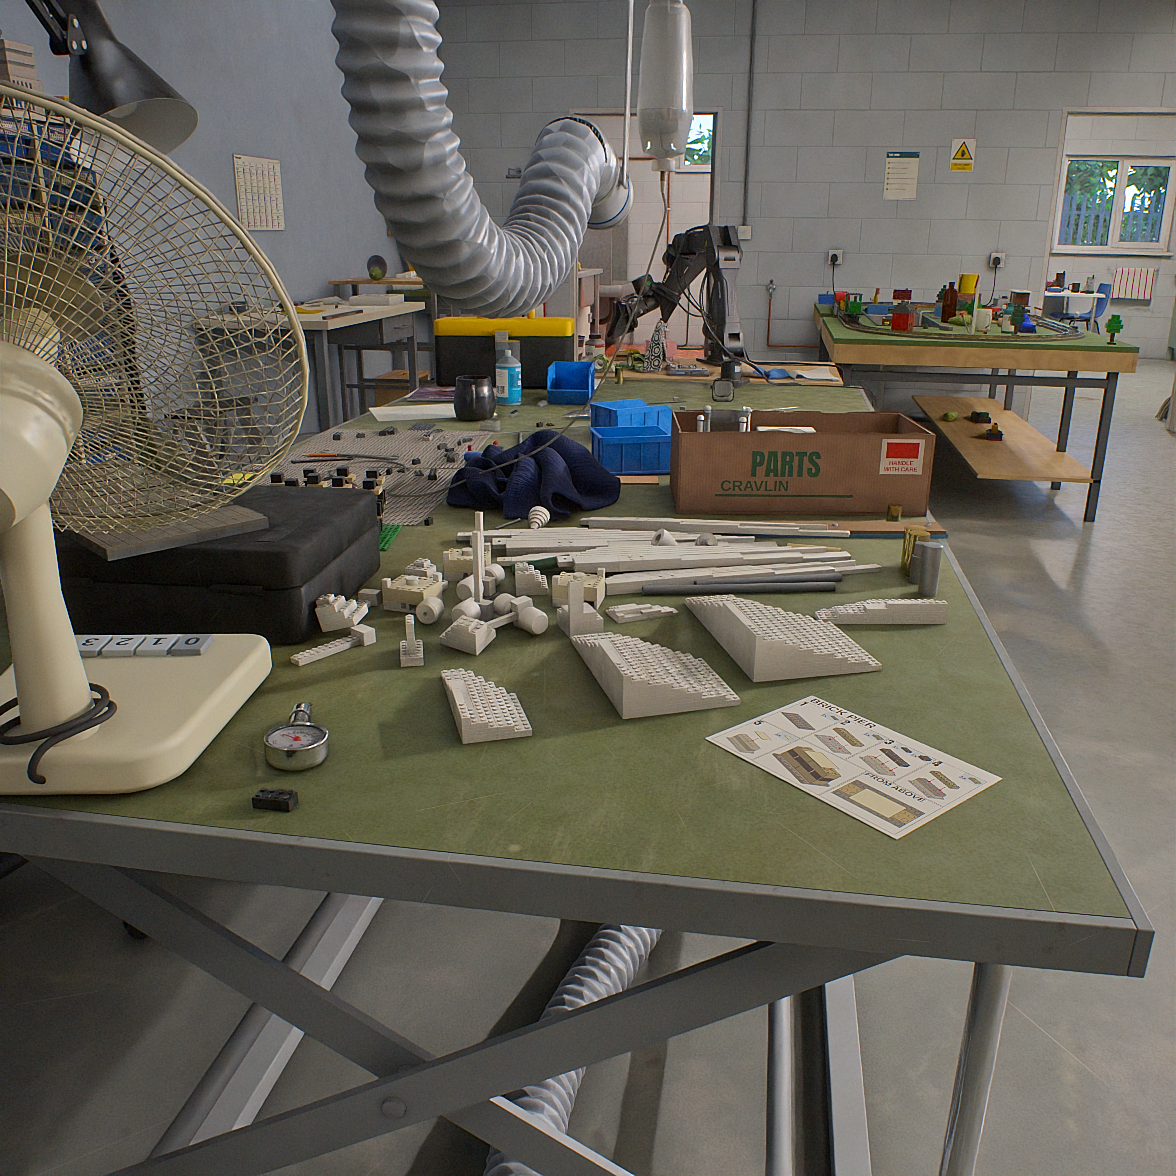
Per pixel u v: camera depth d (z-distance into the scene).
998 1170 1.406
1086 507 4.670
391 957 1.830
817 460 1.637
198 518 1.171
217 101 4.243
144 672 0.957
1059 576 3.907
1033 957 0.692
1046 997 1.735
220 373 4.282
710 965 0.911
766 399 2.833
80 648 0.993
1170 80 6.219
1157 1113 1.496
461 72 6.894
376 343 4.781
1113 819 2.272
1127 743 2.615
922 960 1.828
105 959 1.812
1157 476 5.572
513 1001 1.727
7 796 0.823
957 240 6.727
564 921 1.931
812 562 1.391
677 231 11.491
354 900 1.918
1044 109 6.391
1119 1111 1.501
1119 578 3.889
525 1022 1.680
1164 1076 1.564
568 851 0.758
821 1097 1.533
